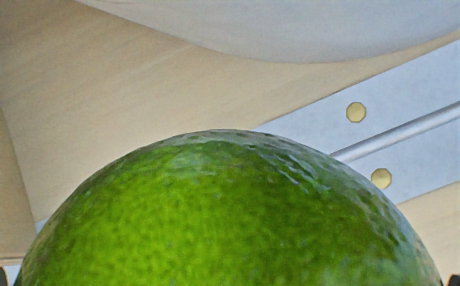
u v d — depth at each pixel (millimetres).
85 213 95
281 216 89
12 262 272
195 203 90
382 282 89
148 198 92
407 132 235
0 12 294
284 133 250
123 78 273
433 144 234
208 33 207
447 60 234
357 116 242
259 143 100
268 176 93
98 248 90
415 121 235
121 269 87
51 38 285
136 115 271
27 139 286
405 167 236
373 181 239
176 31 214
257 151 97
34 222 282
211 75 262
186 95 265
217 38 214
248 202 89
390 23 207
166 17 190
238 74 258
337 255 88
